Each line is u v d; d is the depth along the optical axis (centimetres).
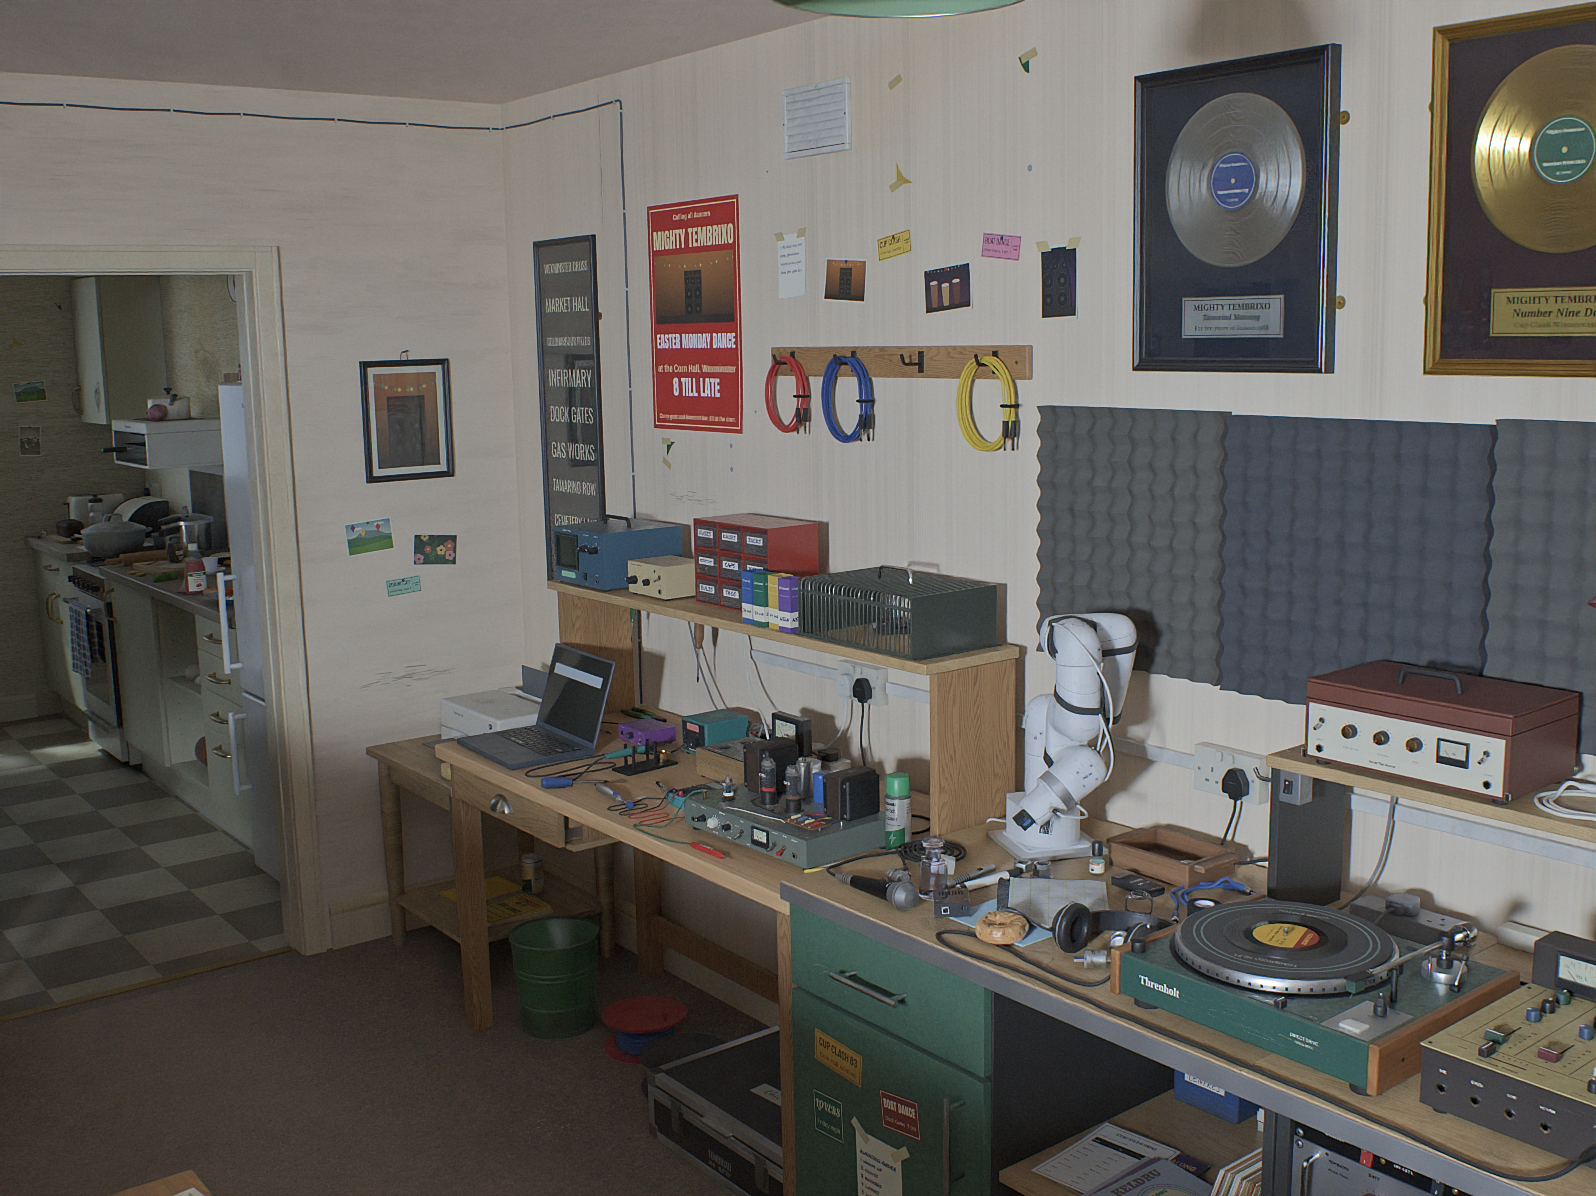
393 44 378.9
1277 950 220.8
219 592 521.9
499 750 396.8
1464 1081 190.8
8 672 777.8
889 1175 272.7
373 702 479.2
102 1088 388.6
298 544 459.2
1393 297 256.2
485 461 493.2
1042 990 236.2
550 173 463.1
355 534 469.6
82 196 411.8
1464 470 247.8
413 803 491.2
